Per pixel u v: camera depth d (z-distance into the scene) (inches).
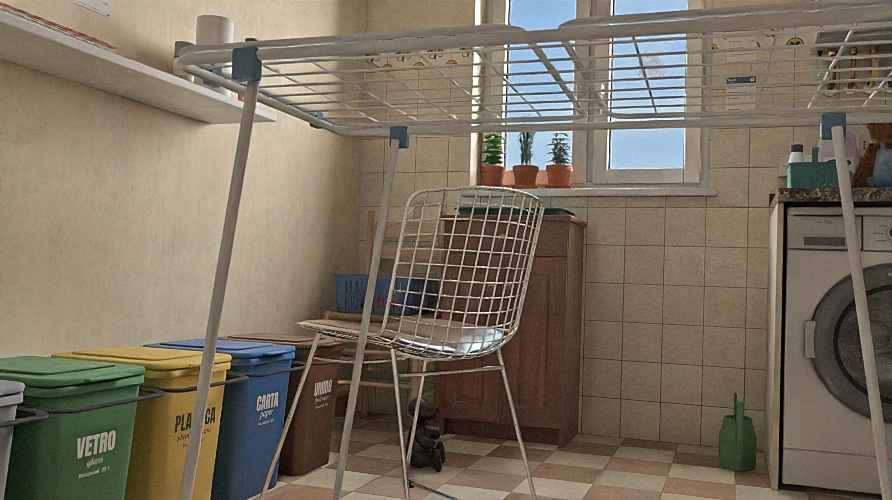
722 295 116.32
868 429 89.77
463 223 117.12
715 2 118.49
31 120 72.83
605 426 121.31
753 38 116.33
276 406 85.30
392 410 133.54
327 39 38.14
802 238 92.91
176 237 92.22
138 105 85.88
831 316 89.97
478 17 133.23
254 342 88.32
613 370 121.27
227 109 88.06
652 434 118.88
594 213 123.29
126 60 70.81
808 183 93.21
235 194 40.03
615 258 121.88
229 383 72.99
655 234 119.98
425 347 67.72
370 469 95.75
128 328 85.16
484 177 129.14
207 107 87.33
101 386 60.64
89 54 66.92
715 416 115.95
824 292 91.92
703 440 116.35
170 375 68.29
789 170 94.38
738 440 98.90
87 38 68.92
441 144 132.54
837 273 91.54
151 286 88.41
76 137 77.87
